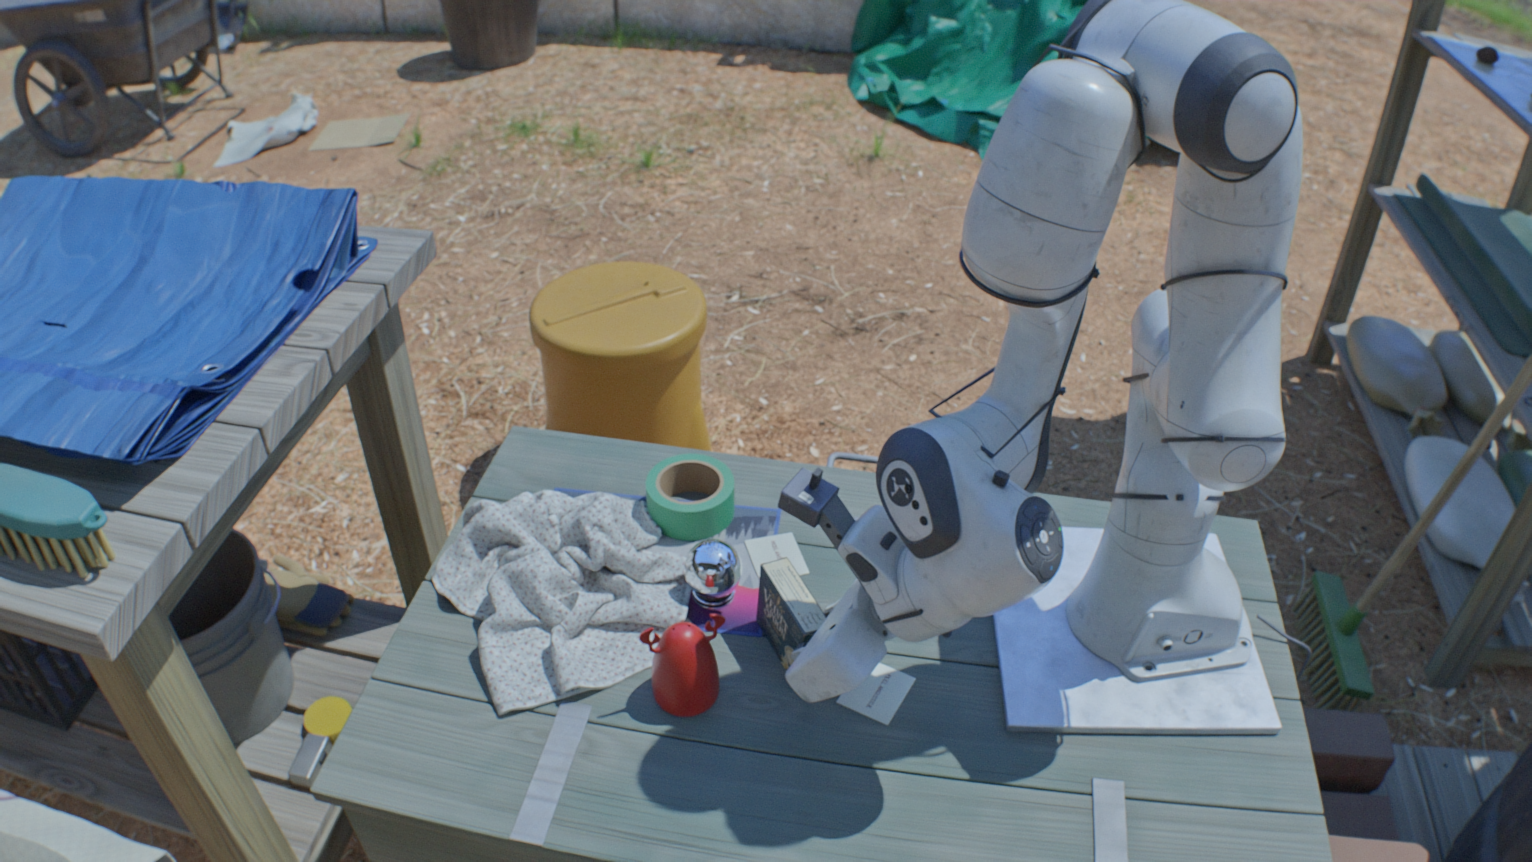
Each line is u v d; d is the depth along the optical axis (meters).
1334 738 1.489
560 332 1.990
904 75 4.304
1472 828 1.339
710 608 1.193
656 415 2.082
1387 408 2.342
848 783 1.024
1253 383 0.875
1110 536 1.095
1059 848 0.966
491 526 1.212
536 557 1.152
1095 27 0.781
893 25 4.431
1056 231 0.757
